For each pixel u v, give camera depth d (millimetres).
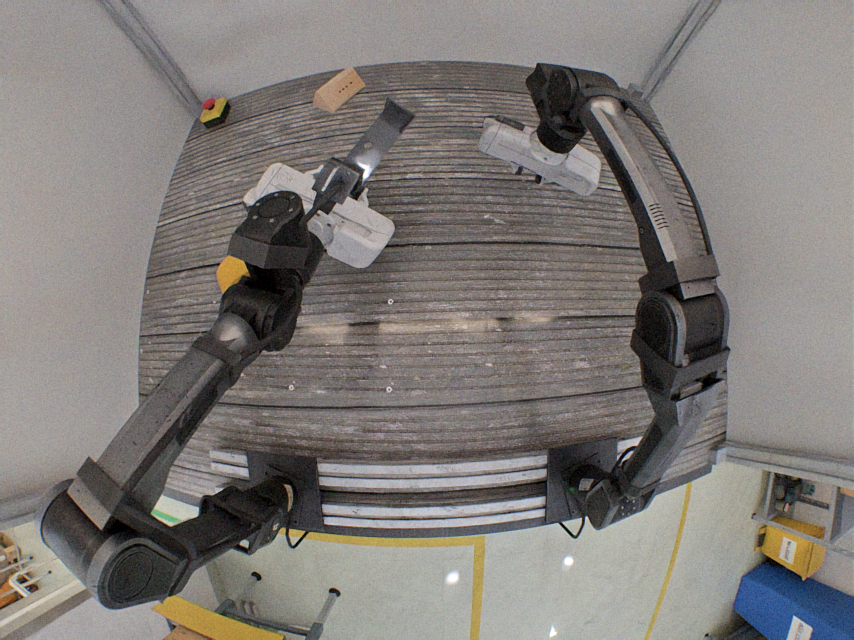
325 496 527
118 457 136
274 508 345
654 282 230
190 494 523
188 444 539
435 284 582
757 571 1012
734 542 1145
